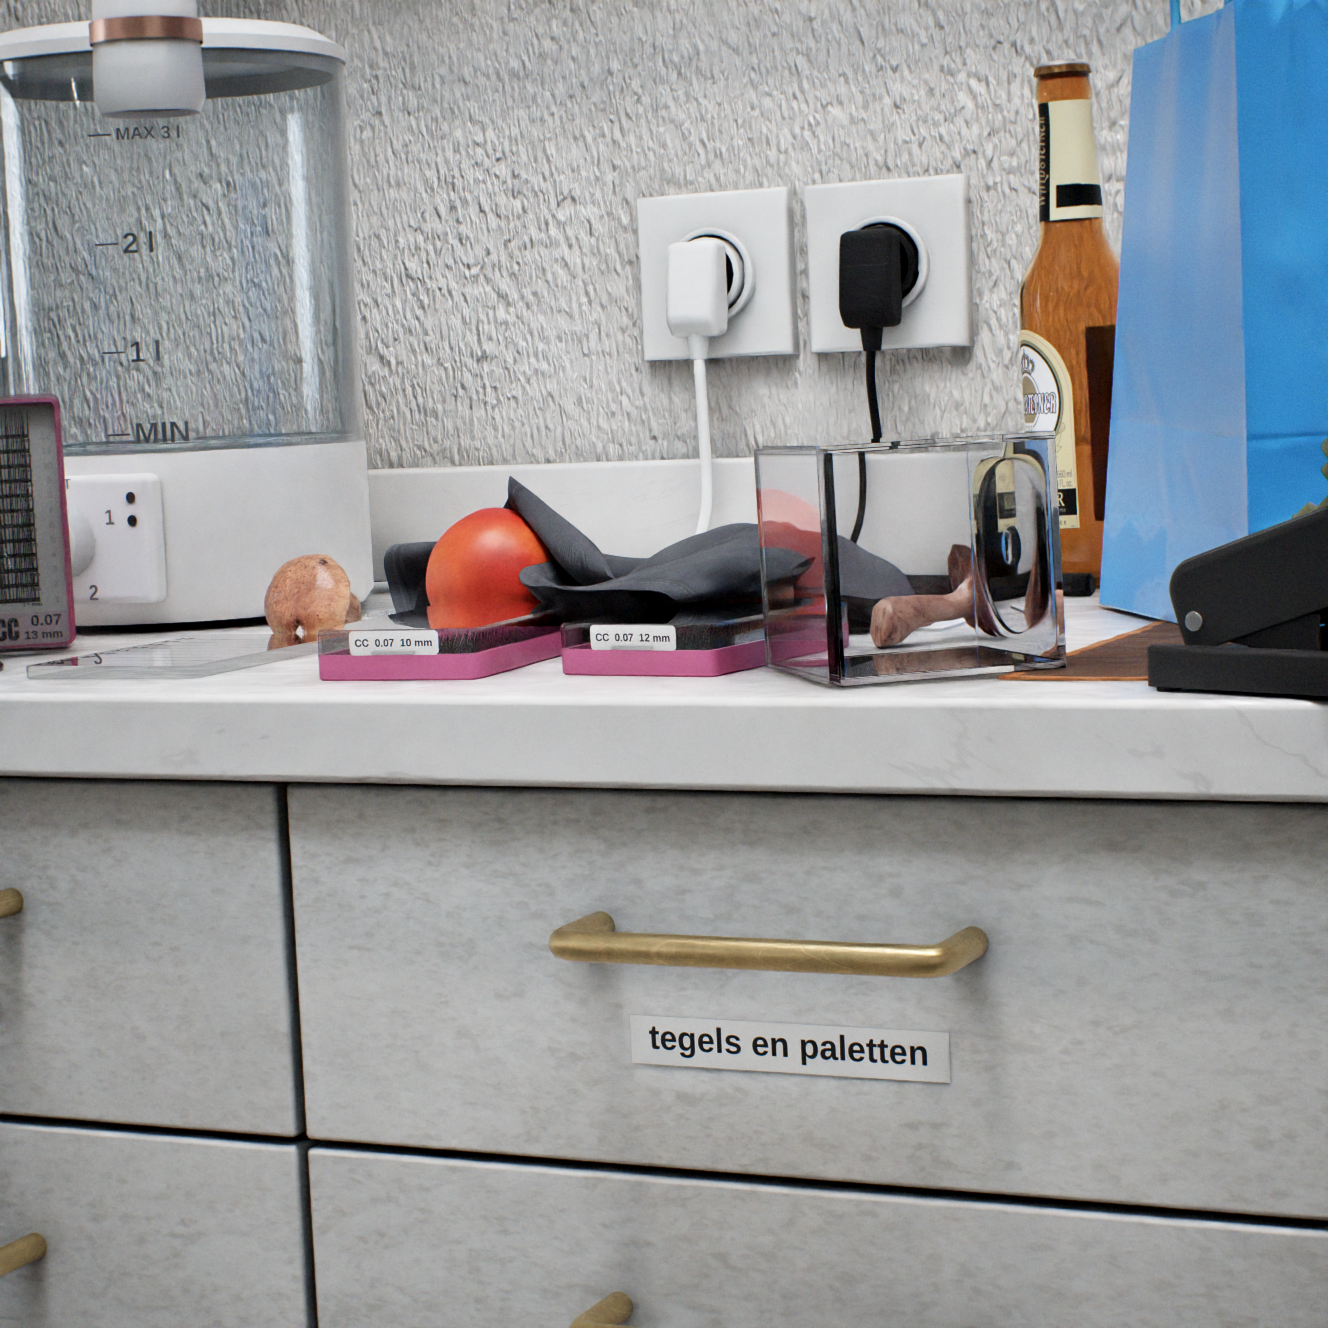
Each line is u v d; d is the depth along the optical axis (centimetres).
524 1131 97.4
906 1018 91.2
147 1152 104.0
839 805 91.3
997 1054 90.0
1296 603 84.4
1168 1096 87.8
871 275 136.5
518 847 96.3
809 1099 92.9
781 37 141.3
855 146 140.3
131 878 103.0
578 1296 97.2
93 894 103.8
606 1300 95.7
